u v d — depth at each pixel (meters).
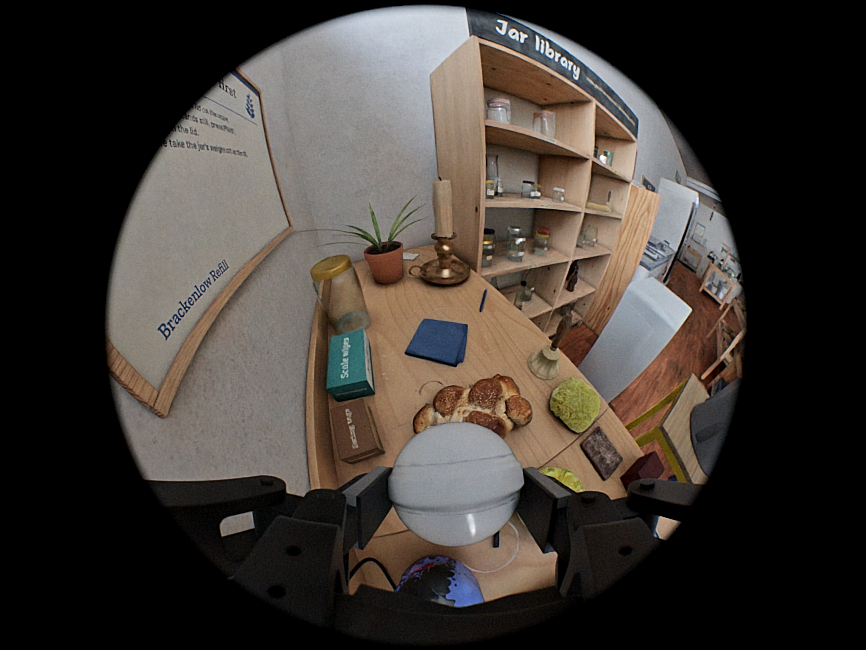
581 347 1.483
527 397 0.359
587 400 0.274
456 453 0.060
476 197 0.592
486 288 0.656
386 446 0.315
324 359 0.453
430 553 0.173
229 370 0.151
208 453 0.082
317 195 0.670
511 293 1.358
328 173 0.626
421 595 0.082
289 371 0.298
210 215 0.126
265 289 0.276
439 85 0.415
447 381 0.409
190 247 0.101
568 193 0.765
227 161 0.135
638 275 0.998
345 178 0.669
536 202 0.663
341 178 0.662
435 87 0.439
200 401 0.097
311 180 0.616
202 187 0.101
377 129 0.564
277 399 0.232
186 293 0.098
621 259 1.090
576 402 0.274
